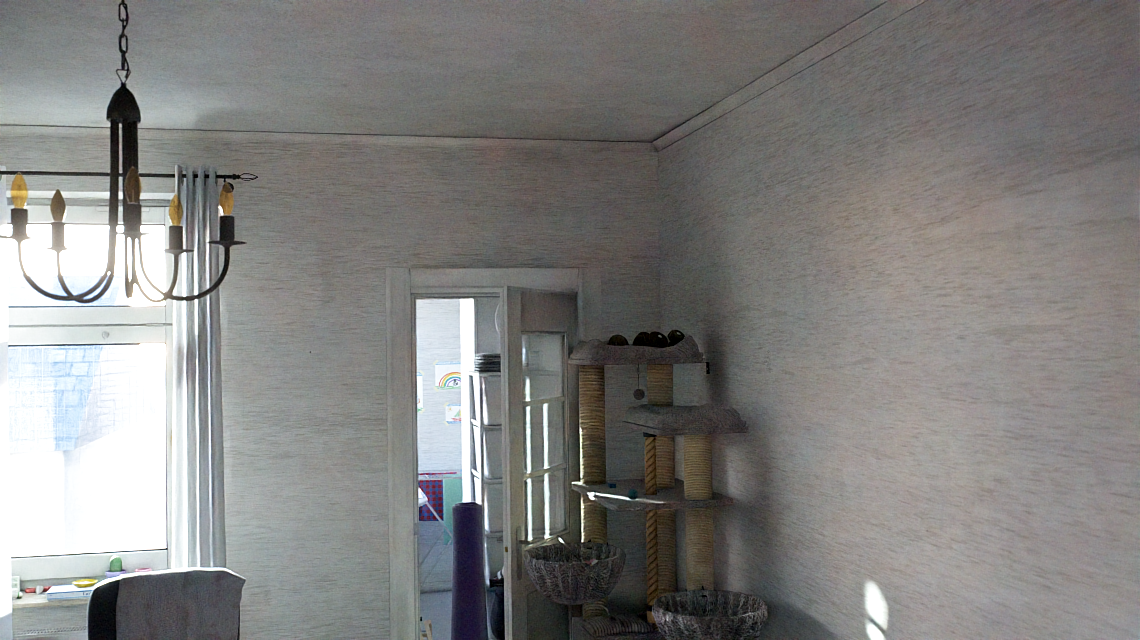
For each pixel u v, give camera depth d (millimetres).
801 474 3783
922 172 3018
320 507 4898
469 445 6207
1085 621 2401
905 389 3116
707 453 4102
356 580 4926
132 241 2298
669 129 4954
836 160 3508
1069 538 2448
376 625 4940
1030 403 2576
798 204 3784
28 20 3171
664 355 4424
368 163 4985
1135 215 2243
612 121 4754
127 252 2468
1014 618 2643
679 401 5025
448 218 5061
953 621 2895
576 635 4602
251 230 4861
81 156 4710
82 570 4852
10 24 3207
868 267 3315
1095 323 2360
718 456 4552
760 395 4120
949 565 2910
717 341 4549
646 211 5278
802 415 3770
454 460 8436
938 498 2958
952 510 2894
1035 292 2554
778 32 3420
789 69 3803
